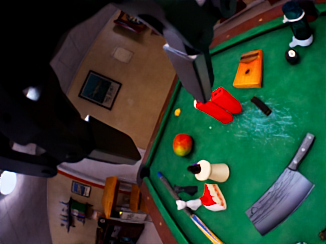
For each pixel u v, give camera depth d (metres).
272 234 0.150
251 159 0.341
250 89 0.444
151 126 2.393
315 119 0.183
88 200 1.890
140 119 2.304
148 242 1.538
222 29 2.234
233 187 0.350
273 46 0.368
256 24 0.431
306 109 0.216
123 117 2.180
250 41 0.505
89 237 1.790
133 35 2.154
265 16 0.378
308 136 0.183
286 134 0.260
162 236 0.443
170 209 0.565
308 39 0.193
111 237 1.636
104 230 1.567
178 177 0.640
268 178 0.260
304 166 0.176
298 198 0.148
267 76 0.379
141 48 2.238
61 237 1.439
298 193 0.155
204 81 0.057
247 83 0.435
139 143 2.312
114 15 1.954
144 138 2.347
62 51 1.091
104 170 2.124
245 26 0.506
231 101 0.403
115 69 2.077
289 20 0.196
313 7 0.143
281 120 0.289
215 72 0.712
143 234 1.789
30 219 0.690
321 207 0.079
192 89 0.072
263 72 0.401
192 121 0.745
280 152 0.259
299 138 0.218
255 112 0.393
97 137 0.052
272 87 0.350
